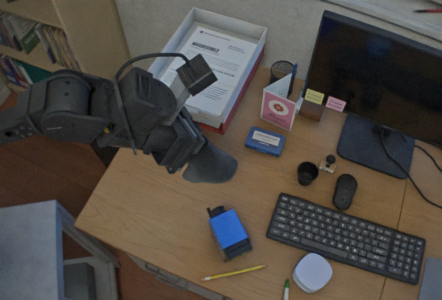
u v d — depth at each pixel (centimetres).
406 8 113.3
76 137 46.7
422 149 119.5
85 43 147.0
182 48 119.1
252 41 122.3
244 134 119.3
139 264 150.2
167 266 97.4
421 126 102.5
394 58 87.4
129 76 45.7
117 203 105.4
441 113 95.4
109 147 153.4
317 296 95.5
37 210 101.1
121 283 162.4
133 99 43.9
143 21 161.0
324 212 105.0
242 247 89.0
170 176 110.7
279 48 145.1
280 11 129.9
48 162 190.3
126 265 166.7
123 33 171.9
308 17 127.5
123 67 46.5
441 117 96.5
